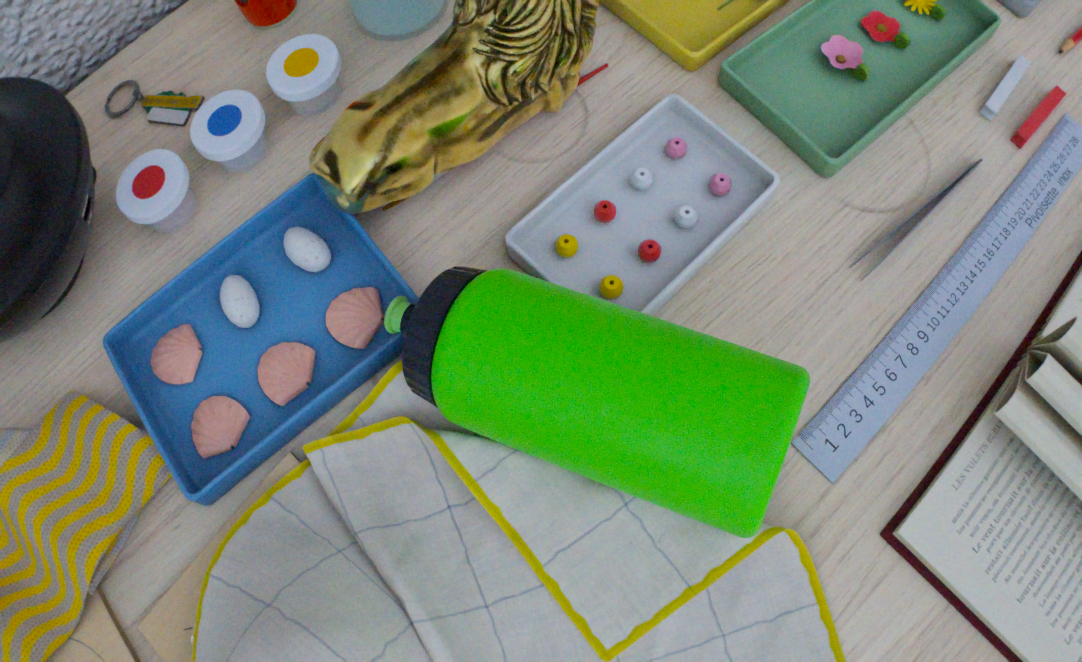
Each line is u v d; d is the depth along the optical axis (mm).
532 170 424
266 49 460
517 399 309
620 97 441
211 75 454
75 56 453
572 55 386
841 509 360
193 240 414
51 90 362
